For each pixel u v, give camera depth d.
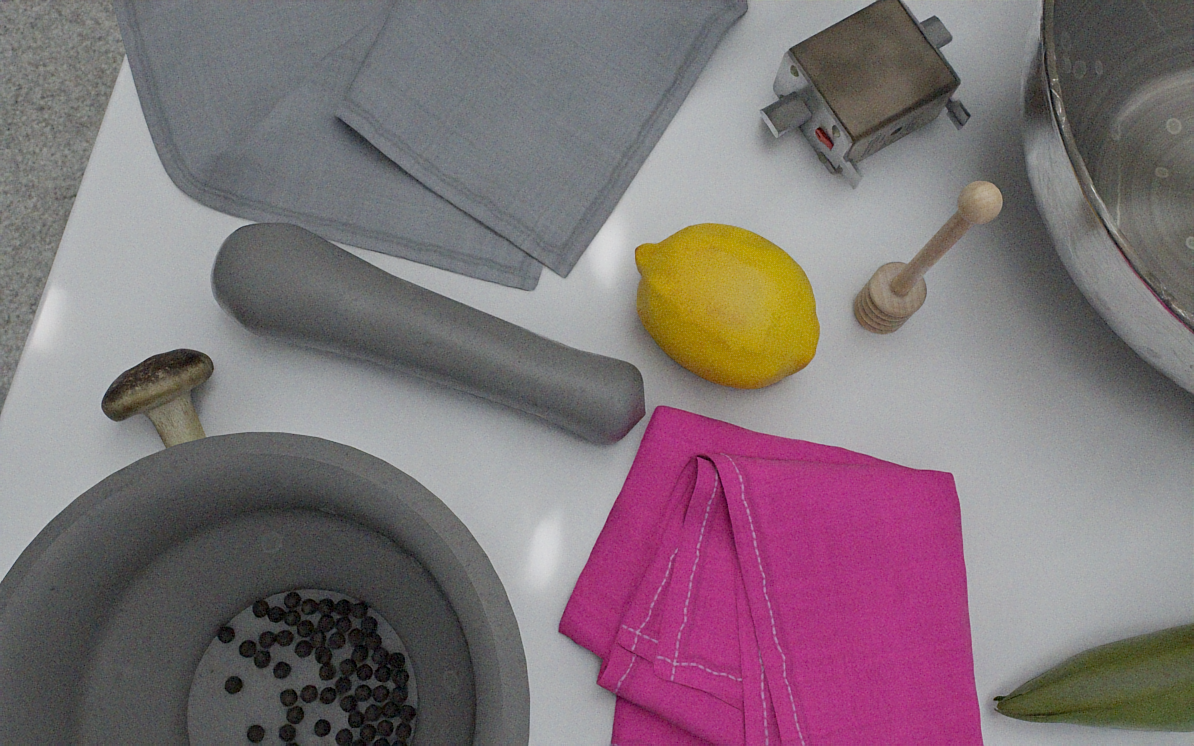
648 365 0.420
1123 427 0.418
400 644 0.372
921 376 0.421
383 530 0.334
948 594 0.383
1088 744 0.390
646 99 0.446
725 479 0.379
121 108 0.442
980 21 0.459
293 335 0.393
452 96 0.433
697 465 0.390
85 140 1.355
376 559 0.355
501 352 0.387
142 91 0.442
